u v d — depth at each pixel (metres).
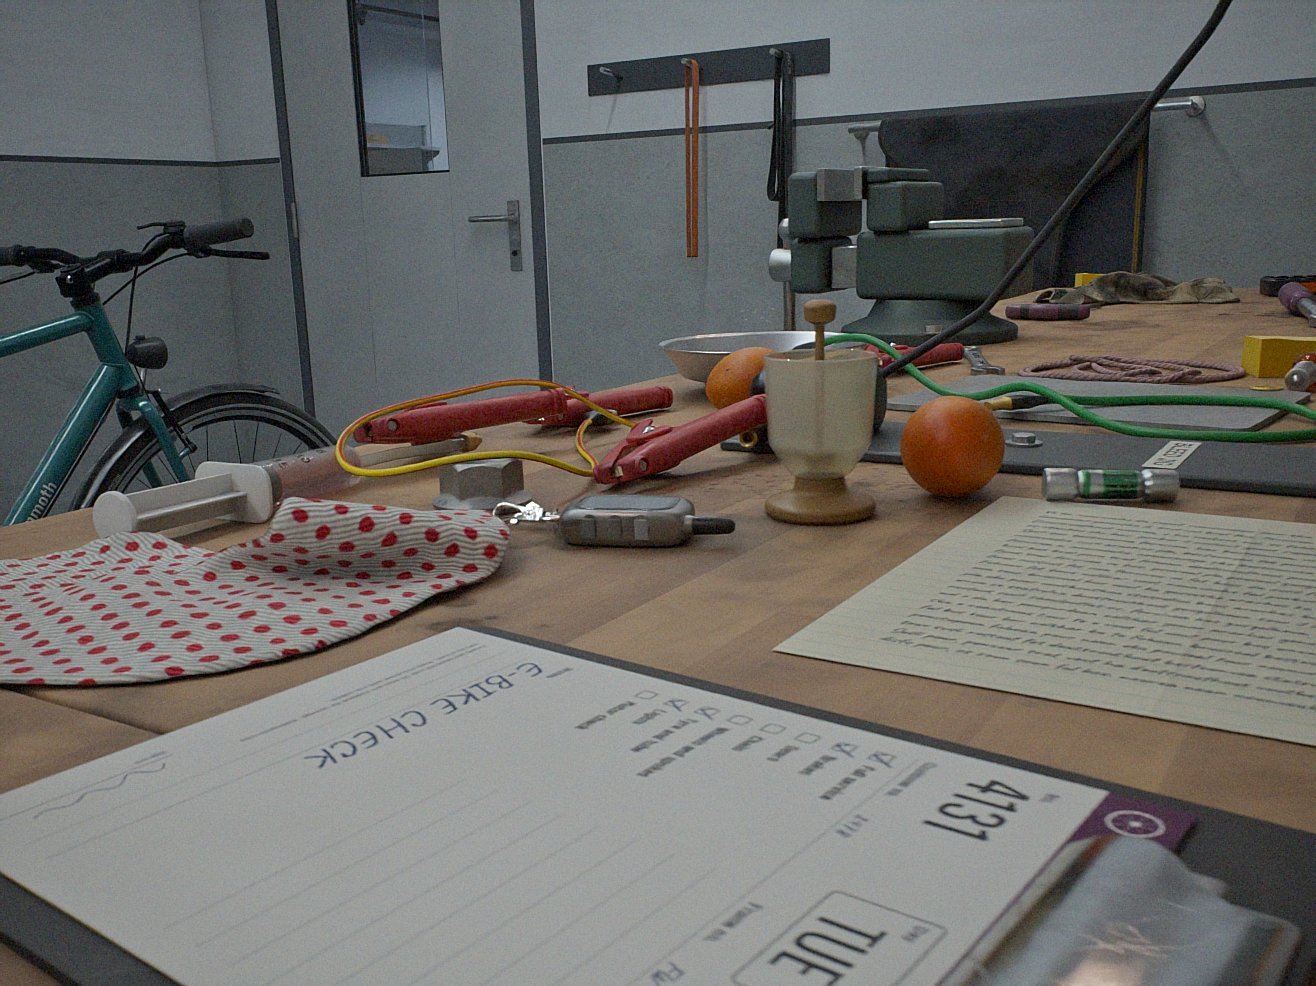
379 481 0.610
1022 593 0.399
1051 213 2.745
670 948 0.205
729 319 3.317
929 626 0.370
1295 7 2.501
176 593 0.403
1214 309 1.444
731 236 3.265
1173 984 0.176
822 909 0.215
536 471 0.623
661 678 0.328
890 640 0.358
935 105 2.915
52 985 0.208
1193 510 0.503
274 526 0.400
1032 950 0.188
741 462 0.630
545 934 0.210
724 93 3.195
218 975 0.202
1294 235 2.579
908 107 2.950
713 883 0.224
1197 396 0.737
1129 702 0.309
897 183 1.154
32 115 3.693
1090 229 2.750
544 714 0.304
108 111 3.895
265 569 0.423
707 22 3.181
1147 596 0.392
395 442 0.635
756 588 0.415
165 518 0.501
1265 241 2.609
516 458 0.543
